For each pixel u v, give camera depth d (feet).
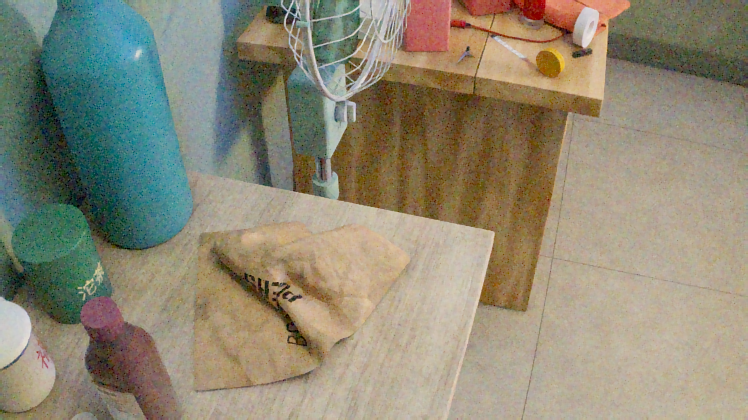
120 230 2.917
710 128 7.268
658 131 7.237
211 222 3.108
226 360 2.610
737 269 5.913
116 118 2.527
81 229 2.579
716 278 5.856
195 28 4.026
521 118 4.450
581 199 6.570
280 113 5.616
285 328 2.688
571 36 4.315
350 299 2.729
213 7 4.178
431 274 2.880
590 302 5.749
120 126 2.556
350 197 5.396
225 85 4.572
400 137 4.854
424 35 4.118
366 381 2.547
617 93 7.697
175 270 2.925
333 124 3.572
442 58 4.153
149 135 2.667
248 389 2.532
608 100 7.609
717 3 7.263
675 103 7.572
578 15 4.218
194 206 3.179
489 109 4.478
